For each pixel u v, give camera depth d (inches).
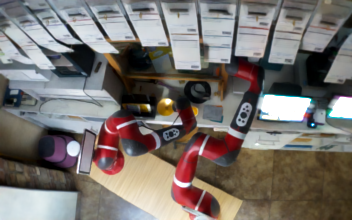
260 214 98.49
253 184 102.56
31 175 83.07
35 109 81.89
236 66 45.96
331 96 68.15
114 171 74.64
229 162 46.76
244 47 33.17
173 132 55.35
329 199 94.55
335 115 61.83
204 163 108.25
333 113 61.22
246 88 71.56
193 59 37.72
